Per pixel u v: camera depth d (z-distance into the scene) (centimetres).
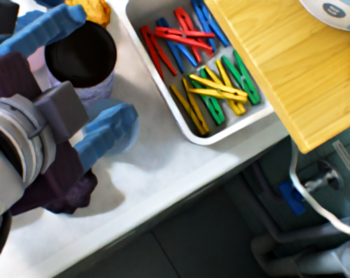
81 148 56.8
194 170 90.8
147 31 92.2
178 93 91.1
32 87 50.7
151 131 91.1
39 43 56.2
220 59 93.7
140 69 92.5
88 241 87.6
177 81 92.5
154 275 171.7
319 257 125.8
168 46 92.8
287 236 137.8
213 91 90.7
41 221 87.4
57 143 49.5
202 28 93.9
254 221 169.2
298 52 55.7
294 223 143.2
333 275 138.7
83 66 79.4
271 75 55.1
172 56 93.0
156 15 93.7
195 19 94.4
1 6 70.3
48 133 48.6
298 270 138.1
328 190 118.1
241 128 92.5
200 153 91.3
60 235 87.4
